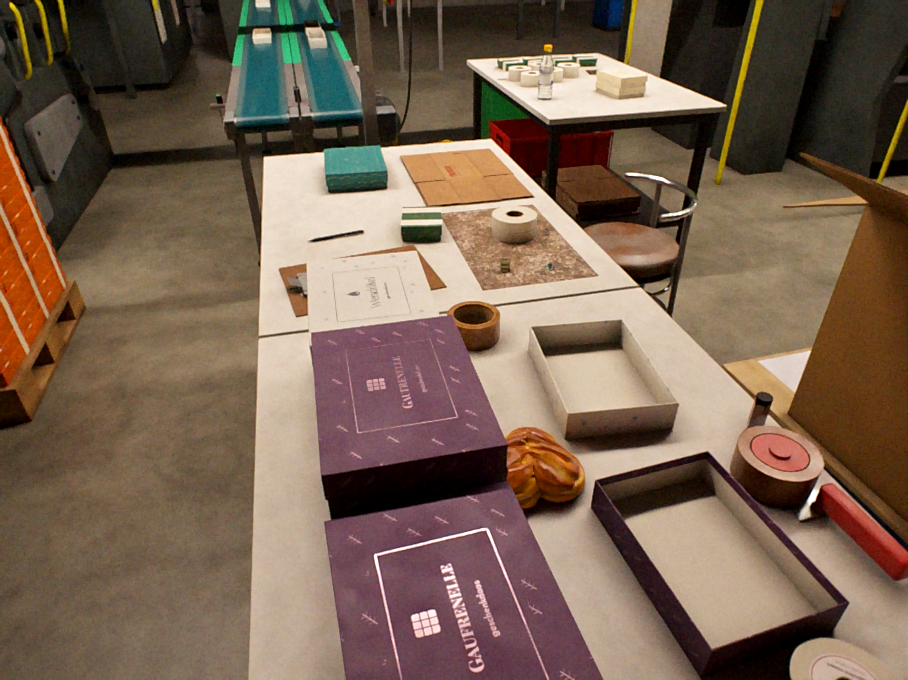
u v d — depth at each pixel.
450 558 0.544
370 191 1.842
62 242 3.378
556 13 8.933
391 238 1.569
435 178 1.909
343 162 1.892
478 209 1.719
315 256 1.488
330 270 0.994
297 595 0.741
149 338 2.616
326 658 0.677
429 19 10.904
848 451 1.479
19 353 2.218
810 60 4.178
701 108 2.627
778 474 0.823
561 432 0.972
